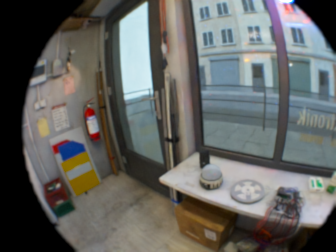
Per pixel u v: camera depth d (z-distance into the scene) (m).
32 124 0.935
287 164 0.754
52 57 0.991
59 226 0.838
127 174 1.963
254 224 0.915
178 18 0.796
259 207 0.564
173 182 0.831
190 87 1.009
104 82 1.601
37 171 0.987
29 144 0.902
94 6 0.940
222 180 0.761
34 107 0.935
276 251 0.582
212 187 0.734
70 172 1.375
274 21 0.529
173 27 0.814
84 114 1.484
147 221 1.185
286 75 0.619
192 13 0.812
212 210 0.890
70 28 1.017
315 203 0.449
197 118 1.062
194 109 1.053
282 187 0.531
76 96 1.420
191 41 0.882
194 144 1.141
